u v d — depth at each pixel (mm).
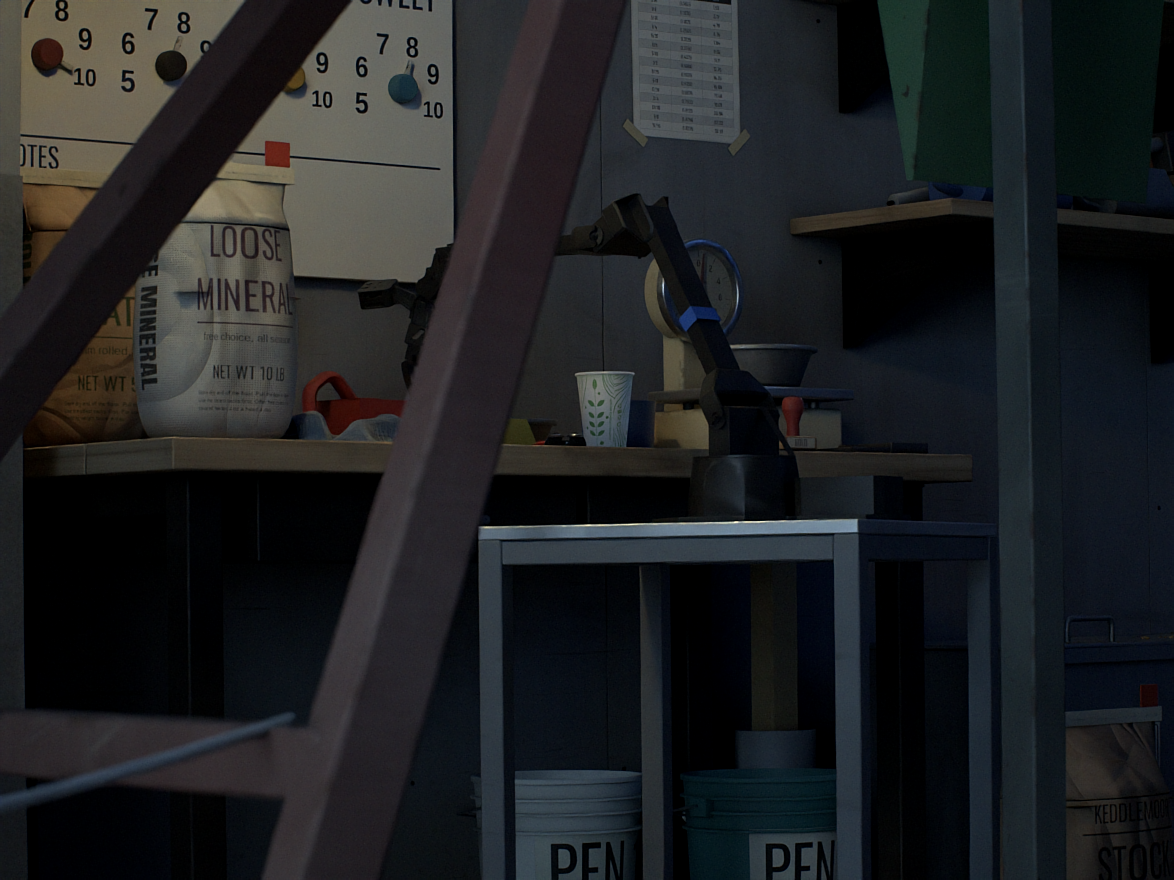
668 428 4783
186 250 4015
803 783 4580
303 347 4711
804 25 5348
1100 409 5746
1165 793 4659
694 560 3772
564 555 3842
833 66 5384
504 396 1203
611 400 4502
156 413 4023
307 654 4691
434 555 1153
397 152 4807
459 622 4861
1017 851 2805
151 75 4550
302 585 4692
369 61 4783
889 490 3907
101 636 4481
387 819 1094
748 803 4576
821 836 4596
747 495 3936
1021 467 2814
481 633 3882
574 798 4593
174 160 1504
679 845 4985
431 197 4842
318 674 4701
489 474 1183
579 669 4997
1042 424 2817
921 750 4652
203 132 1509
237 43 1516
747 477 3939
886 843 4643
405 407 1208
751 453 3990
